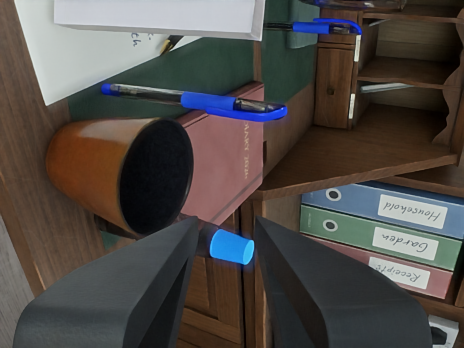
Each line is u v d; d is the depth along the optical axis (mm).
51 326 68
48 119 267
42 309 70
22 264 289
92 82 294
